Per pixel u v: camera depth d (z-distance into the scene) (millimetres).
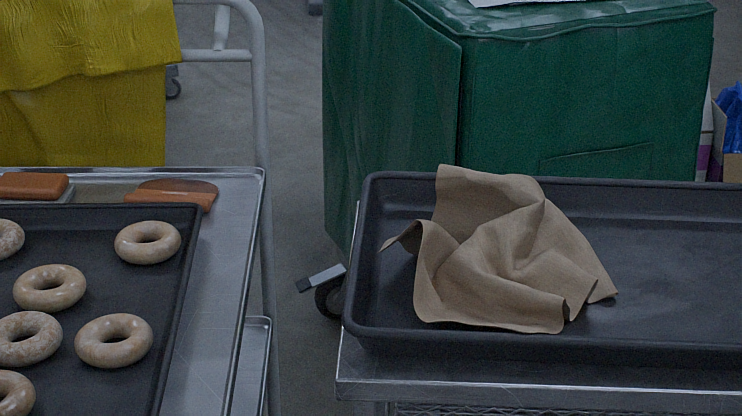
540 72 1726
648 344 808
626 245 998
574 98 1779
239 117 3677
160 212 1508
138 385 1197
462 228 965
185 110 3727
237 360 1240
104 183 1634
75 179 1645
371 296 915
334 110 2298
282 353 2488
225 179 1648
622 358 827
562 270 900
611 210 1048
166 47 1561
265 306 1789
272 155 3415
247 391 1637
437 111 1789
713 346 805
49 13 1536
